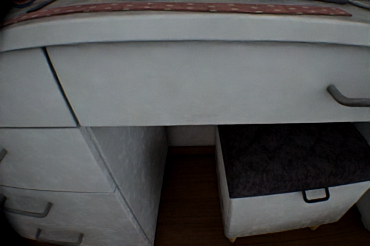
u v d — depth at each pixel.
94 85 0.239
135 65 0.227
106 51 0.214
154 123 0.283
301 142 0.514
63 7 0.214
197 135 0.967
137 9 0.193
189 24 0.187
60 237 0.551
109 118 0.273
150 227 0.620
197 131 0.950
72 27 0.179
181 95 0.256
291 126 0.567
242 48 0.222
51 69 0.224
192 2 0.217
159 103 0.262
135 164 0.511
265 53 0.228
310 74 0.248
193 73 0.238
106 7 0.202
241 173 0.443
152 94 0.253
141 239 0.554
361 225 0.763
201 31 0.191
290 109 0.281
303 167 0.455
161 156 0.821
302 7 0.222
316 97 0.271
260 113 0.283
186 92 0.254
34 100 0.245
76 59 0.217
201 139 0.985
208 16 0.184
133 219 0.490
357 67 0.244
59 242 0.495
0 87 0.228
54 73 0.230
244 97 0.264
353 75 0.252
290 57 0.232
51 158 0.319
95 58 0.218
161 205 0.825
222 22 0.187
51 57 0.212
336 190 0.495
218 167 0.698
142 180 0.564
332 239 0.726
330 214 0.597
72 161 0.325
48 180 0.359
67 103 0.257
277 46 0.223
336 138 0.524
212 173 0.953
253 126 0.552
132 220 0.482
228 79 0.246
